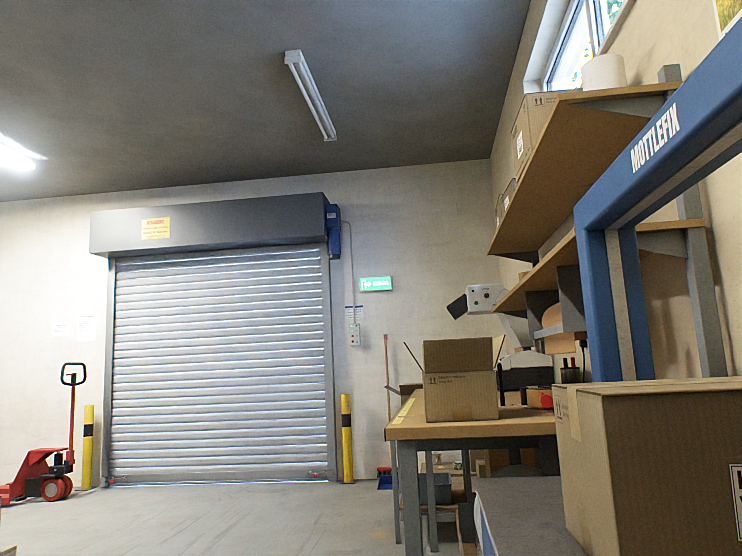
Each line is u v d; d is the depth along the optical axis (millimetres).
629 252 1060
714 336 1232
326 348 5260
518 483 1078
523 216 2446
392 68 3723
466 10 3147
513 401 1889
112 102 3996
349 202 5570
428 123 4602
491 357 1334
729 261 1224
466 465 3232
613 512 553
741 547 532
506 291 3472
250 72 3687
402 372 5230
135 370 5487
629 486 552
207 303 5512
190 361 5435
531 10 3086
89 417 5360
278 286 5453
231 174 5558
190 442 5303
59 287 5803
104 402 5438
